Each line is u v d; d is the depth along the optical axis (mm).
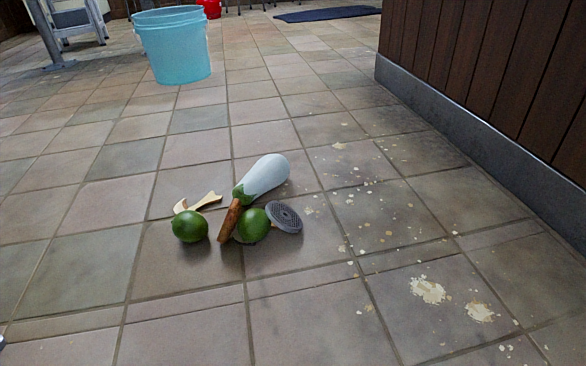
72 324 469
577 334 418
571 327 427
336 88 1210
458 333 435
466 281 503
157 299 505
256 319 470
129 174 800
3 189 771
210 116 1055
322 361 416
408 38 975
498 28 627
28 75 1643
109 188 754
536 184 603
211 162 829
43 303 499
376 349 425
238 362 419
